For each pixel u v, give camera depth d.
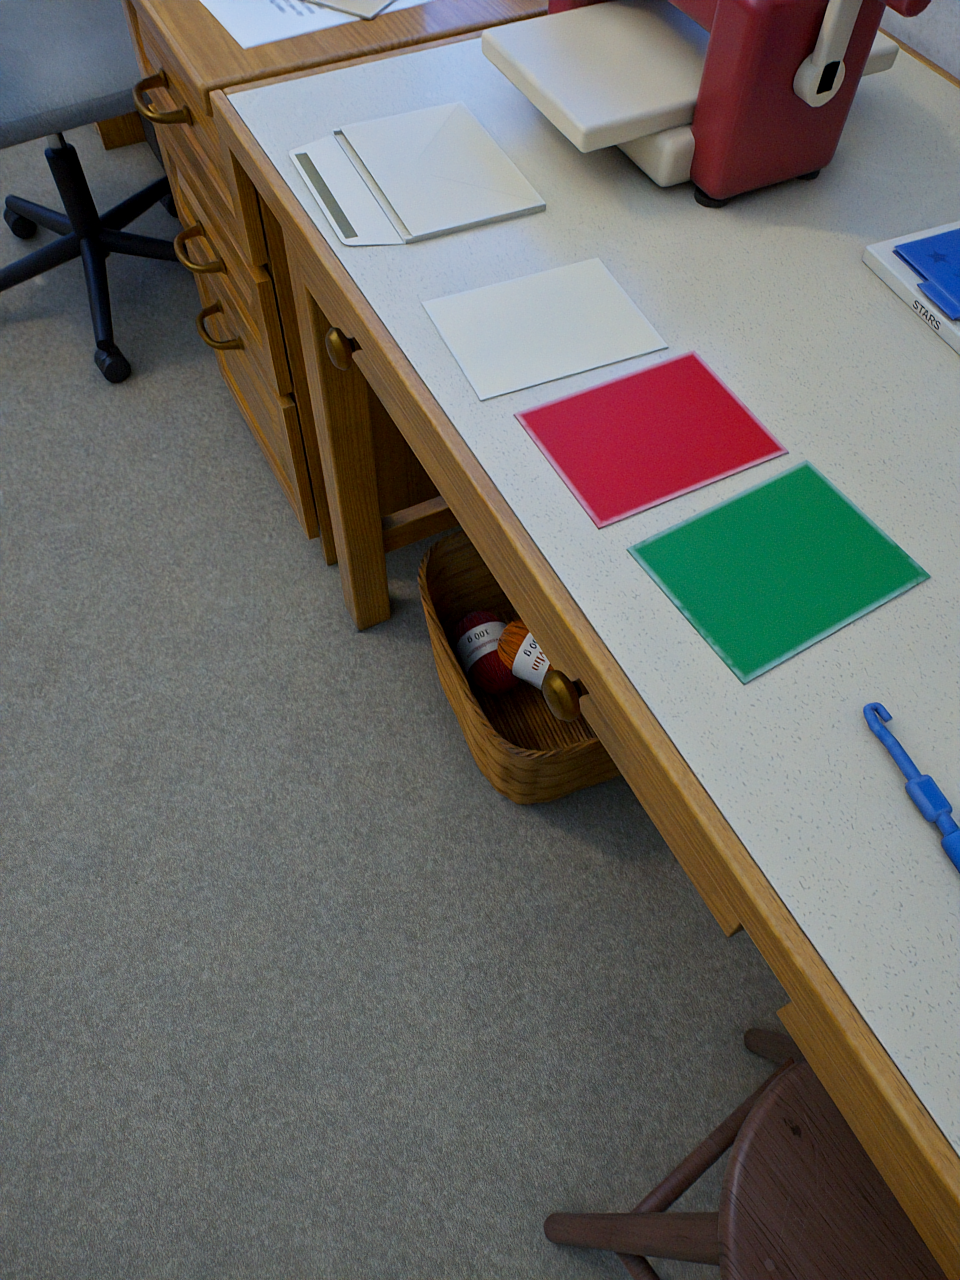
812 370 0.635
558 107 0.698
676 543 0.548
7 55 1.406
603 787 1.286
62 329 1.764
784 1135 0.660
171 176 1.279
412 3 0.925
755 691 0.497
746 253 0.704
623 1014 1.126
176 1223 0.999
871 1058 0.399
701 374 0.628
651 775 0.491
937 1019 0.409
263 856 1.220
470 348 0.636
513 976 1.147
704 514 0.561
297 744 1.309
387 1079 1.080
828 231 0.722
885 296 0.681
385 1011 1.121
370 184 0.737
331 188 0.732
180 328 1.774
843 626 0.519
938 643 0.517
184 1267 0.978
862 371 0.636
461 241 0.702
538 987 1.140
